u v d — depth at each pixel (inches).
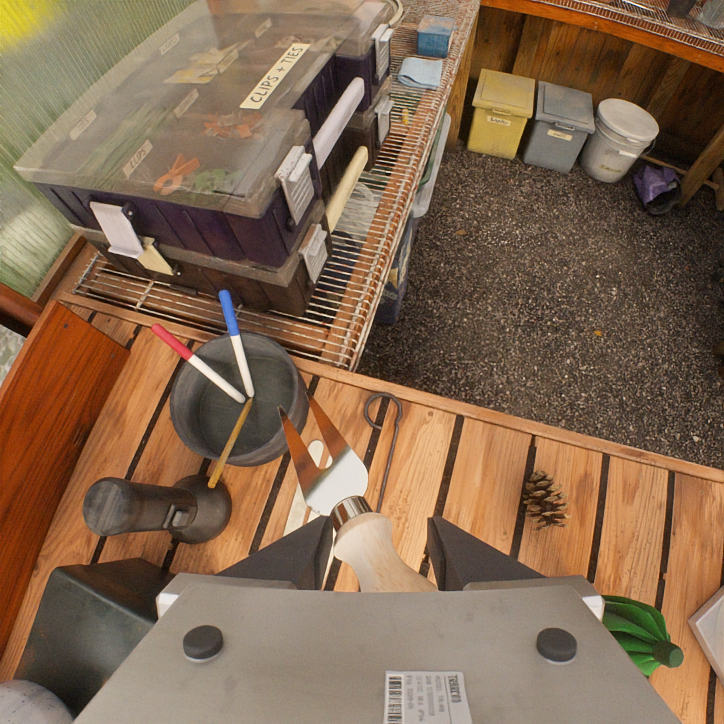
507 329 54.47
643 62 56.87
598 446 16.92
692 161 70.50
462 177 66.94
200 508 14.52
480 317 55.28
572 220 62.57
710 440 46.67
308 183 15.09
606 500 15.95
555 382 51.23
